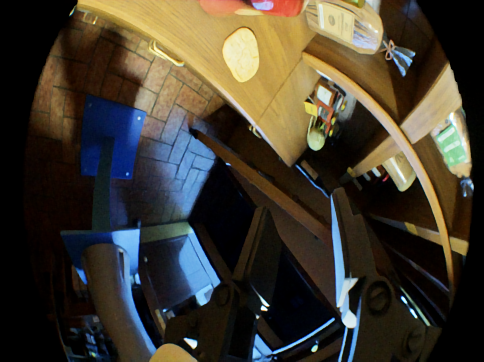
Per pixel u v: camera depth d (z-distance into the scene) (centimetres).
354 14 7.7
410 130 9.9
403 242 38.9
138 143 79.6
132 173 87.6
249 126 79.3
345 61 18.9
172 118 92.2
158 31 7.8
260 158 135.2
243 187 143.8
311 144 60.3
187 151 124.2
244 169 82.1
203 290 172.2
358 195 80.5
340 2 7.9
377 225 69.2
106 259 22.3
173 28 8.8
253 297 5.0
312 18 15.9
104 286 17.7
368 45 10.4
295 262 111.6
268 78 24.7
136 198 102.9
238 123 151.6
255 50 17.6
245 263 5.1
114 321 14.2
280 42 19.7
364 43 10.9
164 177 119.5
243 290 5.0
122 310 18.9
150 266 104.2
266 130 36.7
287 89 31.2
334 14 10.9
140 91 59.6
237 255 718.5
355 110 50.6
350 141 77.9
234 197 258.5
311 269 103.3
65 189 29.0
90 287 13.9
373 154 28.8
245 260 5.2
